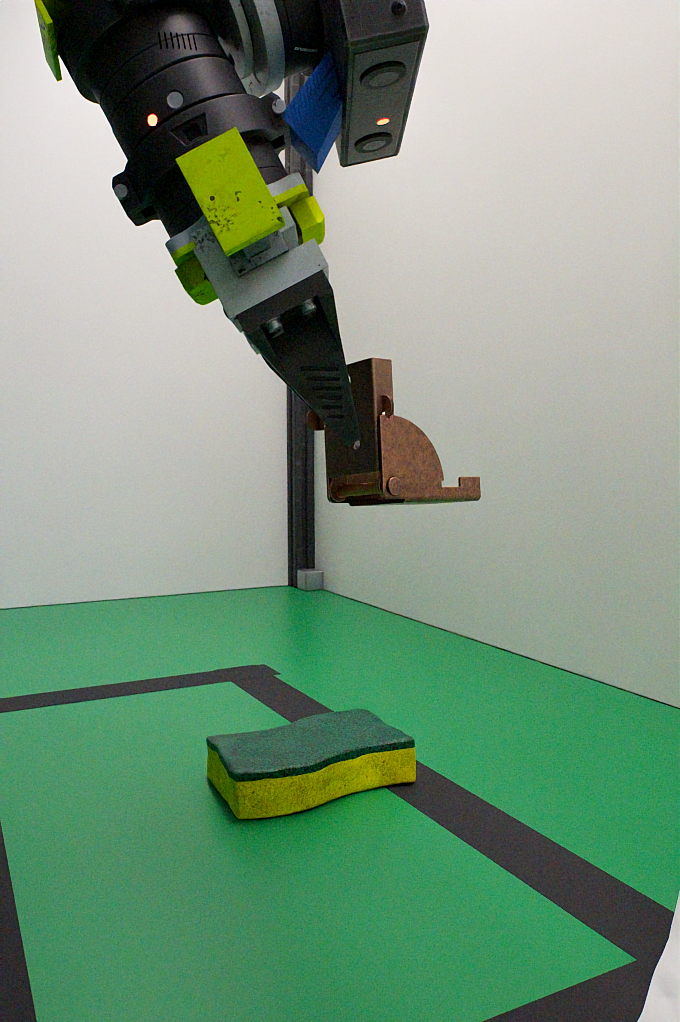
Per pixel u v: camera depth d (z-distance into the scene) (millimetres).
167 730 569
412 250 920
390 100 336
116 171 1049
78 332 1039
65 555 1047
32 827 422
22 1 988
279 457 1173
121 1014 281
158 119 318
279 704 627
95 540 1062
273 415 1165
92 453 1055
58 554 1043
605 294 666
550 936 326
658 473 624
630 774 489
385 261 973
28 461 1020
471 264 824
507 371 779
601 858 388
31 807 446
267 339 315
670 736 554
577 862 384
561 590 723
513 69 757
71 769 500
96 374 1051
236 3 330
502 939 324
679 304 602
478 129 806
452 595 872
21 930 331
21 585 1025
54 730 570
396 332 956
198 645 820
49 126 1010
